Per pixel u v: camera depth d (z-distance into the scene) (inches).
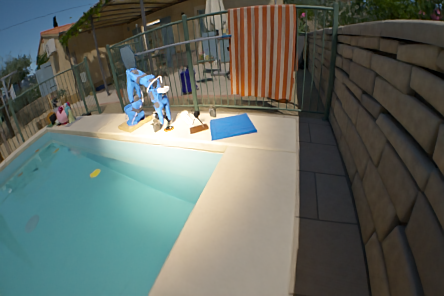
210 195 17.06
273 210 15.07
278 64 70.65
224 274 11.01
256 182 18.03
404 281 14.80
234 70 78.72
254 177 18.65
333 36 58.17
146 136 29.04
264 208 15.34
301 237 34.28
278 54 68.55
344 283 25.32
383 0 109.93
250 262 11.59
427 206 14.05
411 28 15.17
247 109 91.88
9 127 159.98
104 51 259.93
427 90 14.37
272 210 15.08
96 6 124.97
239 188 17.55
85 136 37.62
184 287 10.29
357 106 41.13
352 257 28.73
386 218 23.15
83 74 111.29
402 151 20.27
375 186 28.66
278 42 66.06
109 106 140.31
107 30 254.07
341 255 29.59
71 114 45.21
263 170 19.43
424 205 14.51
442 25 9.13
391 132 23.85
